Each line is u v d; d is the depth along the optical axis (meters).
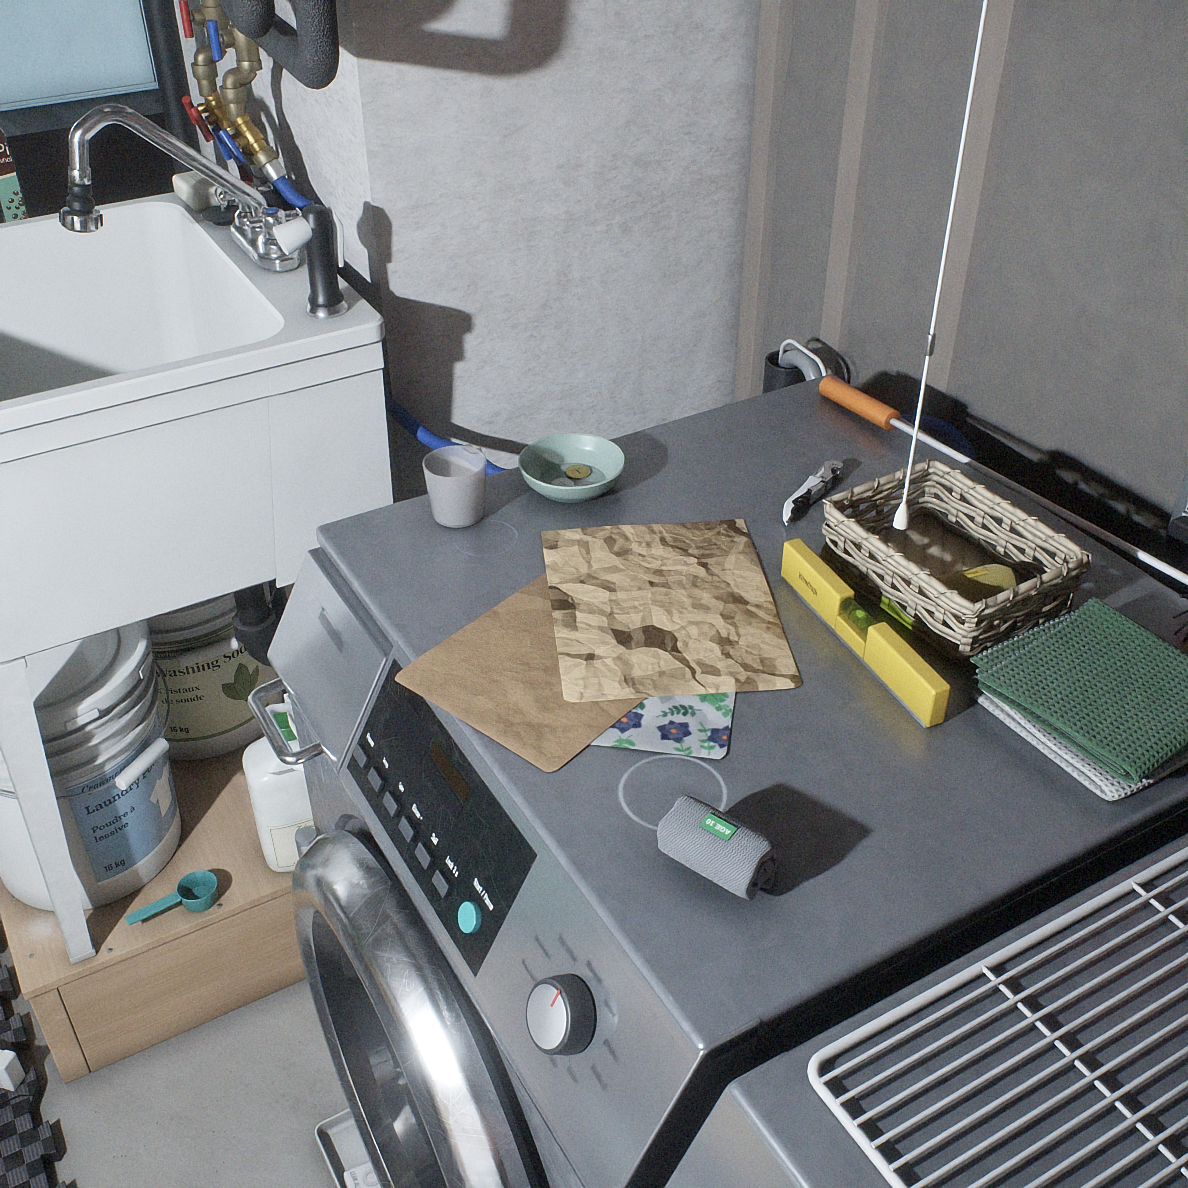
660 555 1.245
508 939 0.984
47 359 1.827
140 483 1.477
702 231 1.793
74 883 1.737
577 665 1.115
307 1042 1.959
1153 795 0.995
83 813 1.770
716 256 1.828
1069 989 0.855
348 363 1.513
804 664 1.121
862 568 1.185
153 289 1.855
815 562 1.172
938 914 0.905
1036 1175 0.753
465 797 1.046
